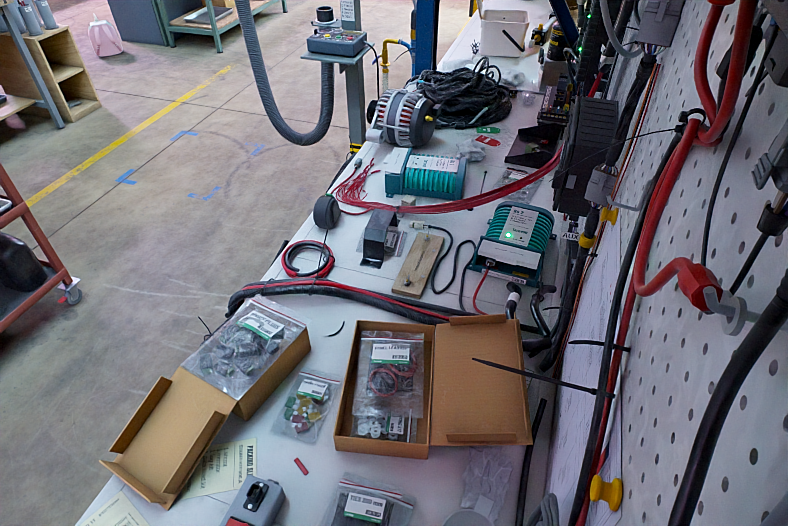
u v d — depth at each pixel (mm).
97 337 2211
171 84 4263
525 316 939
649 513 290
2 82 3734
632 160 605
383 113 1332
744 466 199
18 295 2168
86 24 5545
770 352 199
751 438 199
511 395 732
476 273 1028
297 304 971
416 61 1737
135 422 738
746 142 270
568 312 811
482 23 2037
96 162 3326
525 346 854
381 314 949
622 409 399
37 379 2050
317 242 1081
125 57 4760
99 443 1837
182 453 719
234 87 4193
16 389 2016
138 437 745
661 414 308
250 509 652
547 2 2696
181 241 2698
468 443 692
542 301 967
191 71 4470
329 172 3186
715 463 224
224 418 731
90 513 685
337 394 821
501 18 2156
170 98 4053
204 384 764
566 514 512
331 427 777
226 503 695
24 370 2085
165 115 3826
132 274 2511
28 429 1883
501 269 1004
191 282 2462
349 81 2390
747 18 199
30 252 2135
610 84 1068
